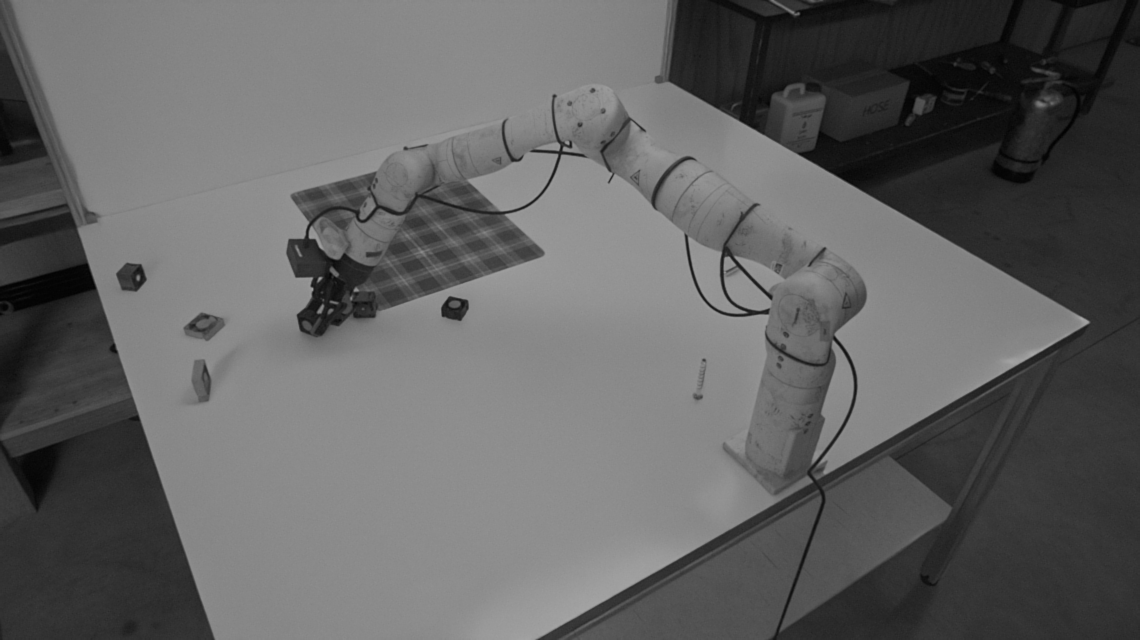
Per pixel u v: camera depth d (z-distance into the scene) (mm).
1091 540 2184
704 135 2103
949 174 3765
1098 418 2547
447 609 1039
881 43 4089
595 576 1083
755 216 1101
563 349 1437
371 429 1276
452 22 1920
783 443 1174
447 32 1927
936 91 3955
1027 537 2187
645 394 1355
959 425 2507
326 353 1411
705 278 1614
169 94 1667
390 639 1005
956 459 2398
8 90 1792
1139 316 2965
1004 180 3738
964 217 3471
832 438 1289
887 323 1520
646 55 2293
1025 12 4626
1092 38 5198
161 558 2060
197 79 1680
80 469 2274
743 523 1163
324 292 1452
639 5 2186
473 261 1635
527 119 1219
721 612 1729
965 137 4073
